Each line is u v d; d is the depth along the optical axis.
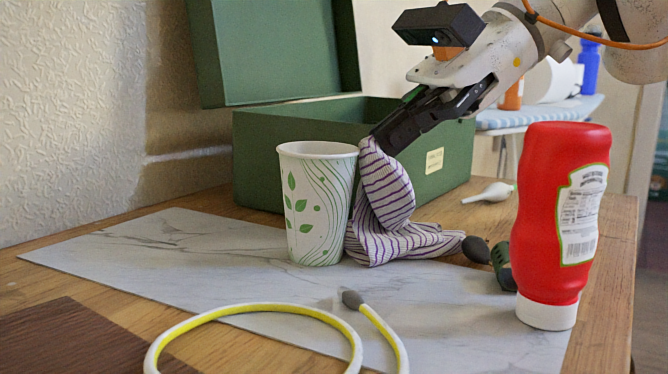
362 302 0.439
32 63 0.582
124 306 0.445
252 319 0.427
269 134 0.680
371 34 1.278
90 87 0.647
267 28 0.844
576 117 1.339
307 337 0.403
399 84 1.467
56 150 0.620
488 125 1.110
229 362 0.371
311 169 0.502
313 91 0.945
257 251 0.570
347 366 0.371
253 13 0.818
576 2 0.543
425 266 0.544
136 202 0.733
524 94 1.496
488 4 2.135
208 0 0.691
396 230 0.601
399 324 0.427
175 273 0.508
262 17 0.835
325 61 0.978
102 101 0.664
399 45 1.430
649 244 3.144
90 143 0.658
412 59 1.523
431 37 0.532
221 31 0.761
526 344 0.403
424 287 0.495
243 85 0.796
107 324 0.407
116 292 0.470
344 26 0.998
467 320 0.437
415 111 0.538
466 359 0.381
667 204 4.030
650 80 0.574
